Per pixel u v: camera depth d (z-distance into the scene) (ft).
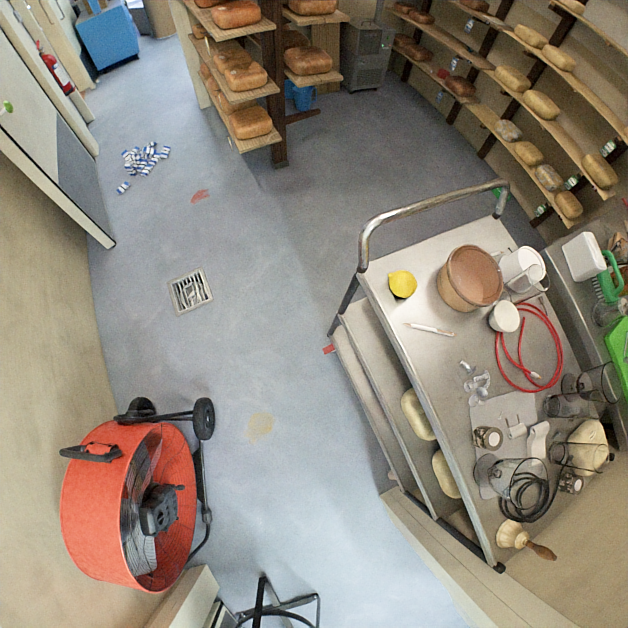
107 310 4.922
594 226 2.259
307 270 5.202
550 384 1.874
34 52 3.053
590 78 2.698
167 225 5.449
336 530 3.979
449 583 1.840
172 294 5.031
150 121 6.480
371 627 3.395
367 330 3.155
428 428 2.639
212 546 3.837
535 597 1.064
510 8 3.096
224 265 5.204
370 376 3.005
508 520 1.588
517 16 3.106
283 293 5.071
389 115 6.591
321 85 6.533
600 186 3.202
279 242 5.354
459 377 1.919
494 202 5.860
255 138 4.468
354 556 3.842
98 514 1.887
